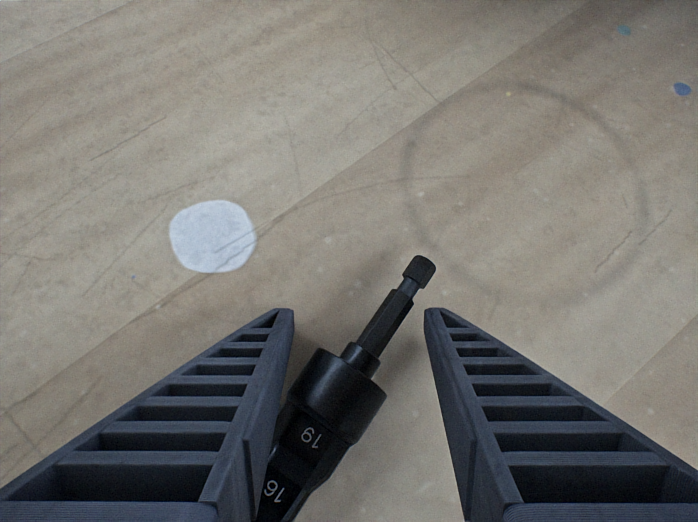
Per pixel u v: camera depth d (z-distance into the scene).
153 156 0.168
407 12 0.197
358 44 0.190
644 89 0.191
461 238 0.164
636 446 0.082
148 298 0.151
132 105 0.174
